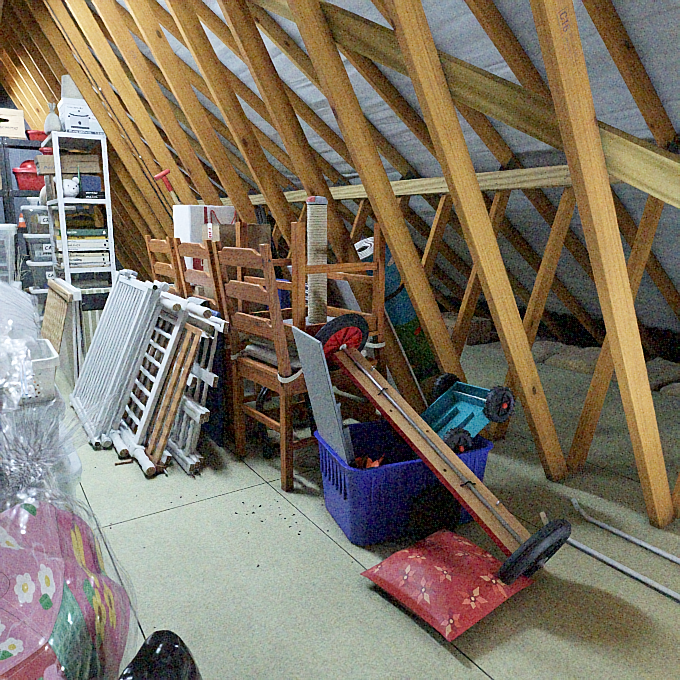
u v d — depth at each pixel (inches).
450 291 206.83
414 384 106.26
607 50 77.58
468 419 73.53
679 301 127.14
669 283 123.08
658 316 141.20
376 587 58.30
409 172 136.08
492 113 56.12
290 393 76.53
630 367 58.41
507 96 53.59
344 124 69.87
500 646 50.11
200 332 84.62
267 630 51.97
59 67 157.82
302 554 64.09
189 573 60.41
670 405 118.16
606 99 85.61
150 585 58.33
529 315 97.81
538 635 51.47
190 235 112.41
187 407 87.99
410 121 114.24
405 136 125.03
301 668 47.51
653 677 46.58
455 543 60.15
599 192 49.94
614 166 49.51
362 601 56.10
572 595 57.09
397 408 69.07
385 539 66.50
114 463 88.04
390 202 76.02
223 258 81.11
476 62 92.74
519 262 154.18
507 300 69.34
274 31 110.91
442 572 54.32
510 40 83.28
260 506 74.85
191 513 73.01
